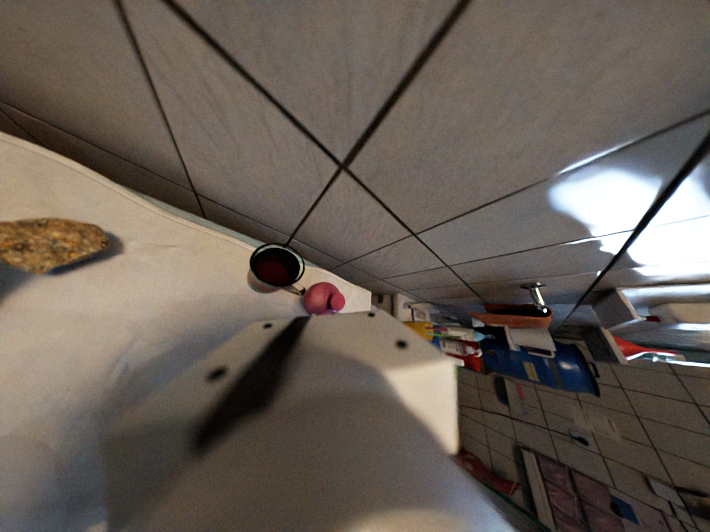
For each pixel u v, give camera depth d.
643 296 0.302
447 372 0.060
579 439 0.964
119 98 0.122
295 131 0.126
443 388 0.060
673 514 0.744
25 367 0.117
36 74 0.116
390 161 0.138
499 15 0.070
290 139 0.133
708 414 0.766
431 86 0.093
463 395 1.495
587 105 0.091
